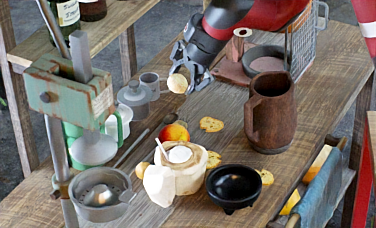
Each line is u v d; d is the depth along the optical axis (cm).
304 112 204.4
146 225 173.9
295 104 187.5
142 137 197.4
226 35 182.6
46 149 328.2
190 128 200.7
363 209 219.1
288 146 191.8
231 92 212.4
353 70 218.9
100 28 174.3
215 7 178.5
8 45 167.8
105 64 377.4
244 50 226.1
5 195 306.4
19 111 178.4
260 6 179.3
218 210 176.9
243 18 178.4
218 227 172.7
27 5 427.5
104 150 137.8
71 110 131.6
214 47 186.0
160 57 227.1
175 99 210.7
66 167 147.9
